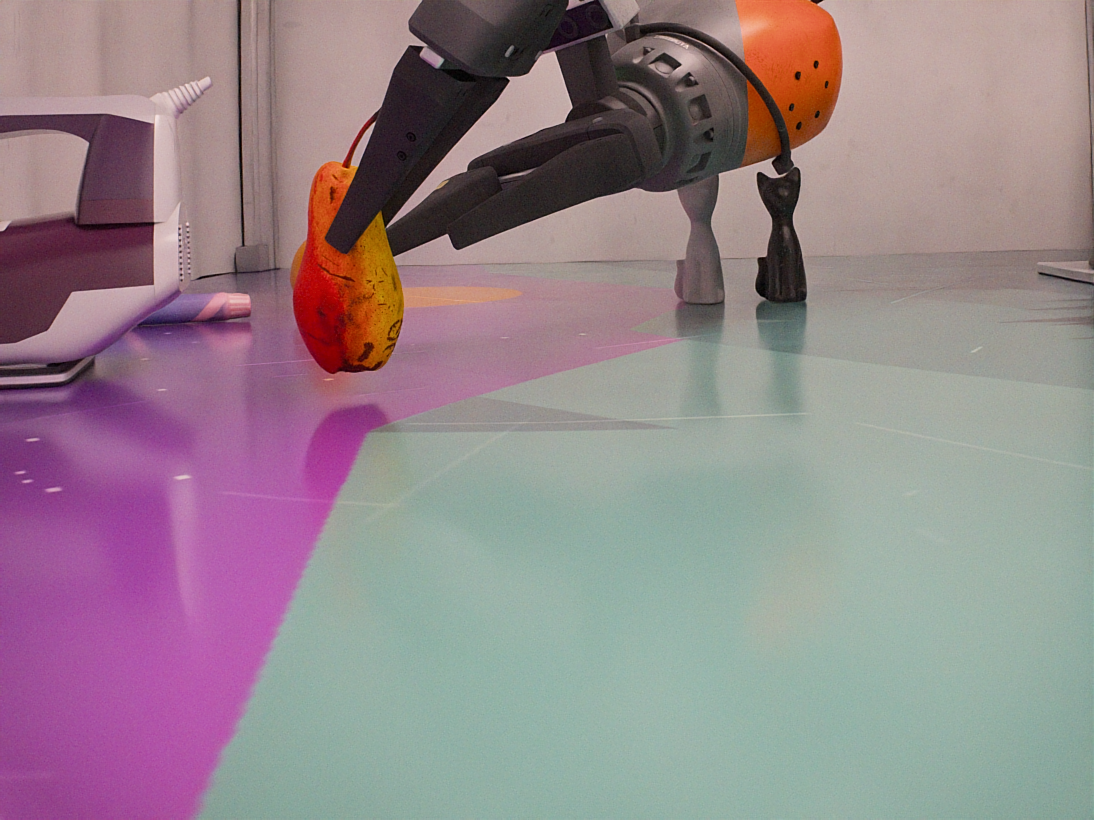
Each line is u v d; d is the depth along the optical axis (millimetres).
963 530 280
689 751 169
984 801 147
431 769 163
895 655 203
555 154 608
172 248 558
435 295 1046
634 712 184
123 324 542
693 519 302
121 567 256
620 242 1552
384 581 253
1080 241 1529
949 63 1534
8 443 392
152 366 600
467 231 520
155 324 812
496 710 185
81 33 1043
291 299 1028
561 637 219
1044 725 169
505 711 185
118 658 201
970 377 514
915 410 442
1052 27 1523
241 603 236
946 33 1532
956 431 399
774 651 209
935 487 324
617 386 522
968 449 370
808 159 1539
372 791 156
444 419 449
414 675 200
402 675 200
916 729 172
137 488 334
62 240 540
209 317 827
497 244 1550
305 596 242
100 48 1081
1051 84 1527
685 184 690
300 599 240
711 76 667
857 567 256
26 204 943
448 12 426
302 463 372
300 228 1547
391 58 1550
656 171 588
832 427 416
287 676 197
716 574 256
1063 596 227
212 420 447
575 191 550
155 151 567
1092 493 306
